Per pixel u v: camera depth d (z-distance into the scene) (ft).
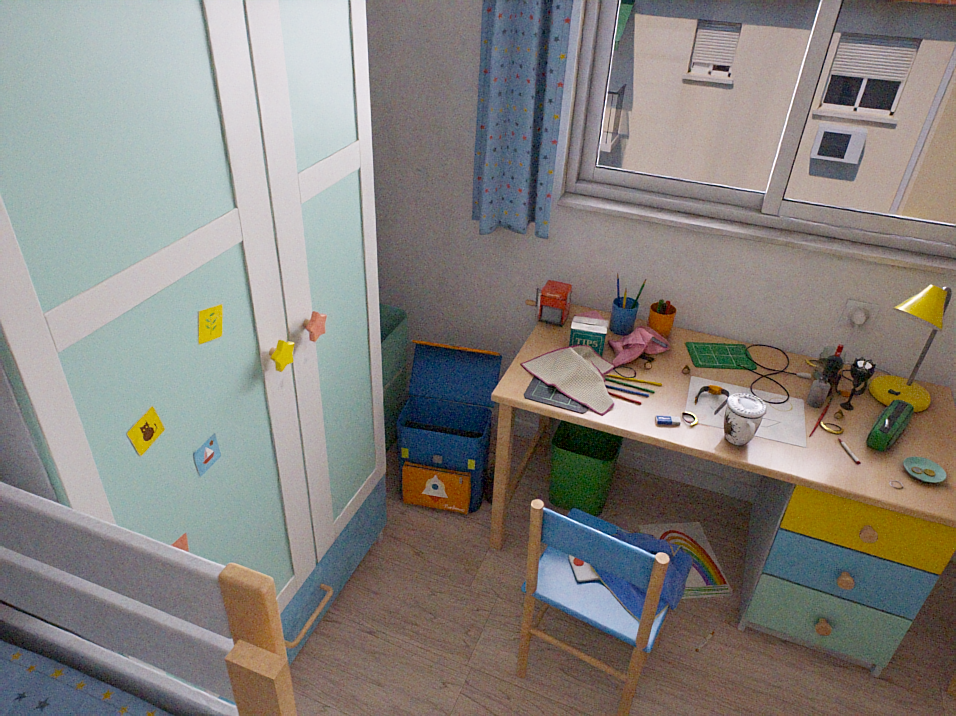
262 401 4.773
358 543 6.909
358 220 5.388
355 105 4.968
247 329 4.427
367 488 6.744
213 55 3.605
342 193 5.083
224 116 3.776
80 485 3.473
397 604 7.036
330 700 6.226
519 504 8.185
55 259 3.065
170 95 3.430
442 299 8.560
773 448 5.960
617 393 6.503
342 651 6.606
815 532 5.969
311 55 4.373
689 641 6.825
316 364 5.287
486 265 8.089
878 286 6.642
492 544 7.613
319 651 6.599
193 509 4.366
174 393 3.953
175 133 3.514
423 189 7.893
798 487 5.809
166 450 4.007
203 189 3.782
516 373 6.702
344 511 6.385
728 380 6.732
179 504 4.229
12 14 2.667
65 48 2.886
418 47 7.103
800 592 6.350
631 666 5.611
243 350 4.441
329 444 5.832
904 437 6.142
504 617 6.959
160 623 2.997
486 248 7.976
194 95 3.571
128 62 3.172
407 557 7.510
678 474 8.531
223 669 2.975
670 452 8.460
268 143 4.162
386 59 7.291
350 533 6.671
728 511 8.220
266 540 5.268
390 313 8.514
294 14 4.136
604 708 6.255
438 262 8.311
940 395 6.658
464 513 7.891
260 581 2.581
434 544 7.664
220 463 4.506
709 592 7.288
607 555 5.147
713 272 7.148
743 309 7.229
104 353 3.431
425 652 6.625
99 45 3.022
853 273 6.664
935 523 5.524
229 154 3.881
